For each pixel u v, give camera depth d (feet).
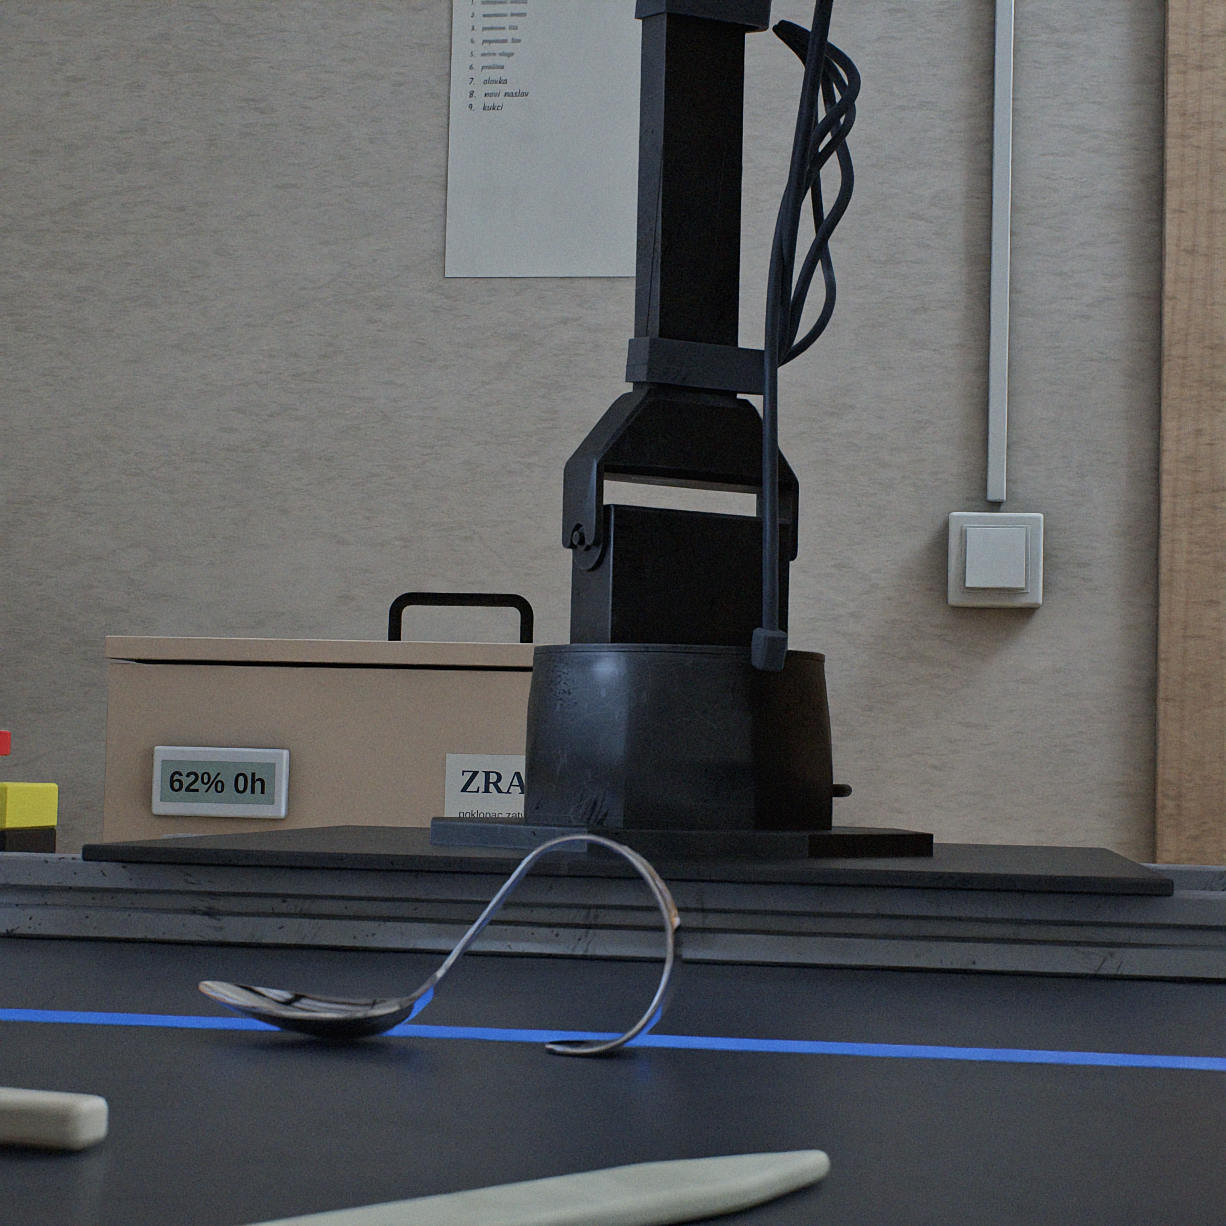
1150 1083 1.821
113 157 7.430
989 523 6.871
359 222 7.304
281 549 7.275
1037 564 6.845
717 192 3.424
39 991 2.305
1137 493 6.921
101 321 7.402
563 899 2.871
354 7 7.349
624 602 3.292
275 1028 2.033
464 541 7.195
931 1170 1.389
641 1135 1.494
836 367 7.068
